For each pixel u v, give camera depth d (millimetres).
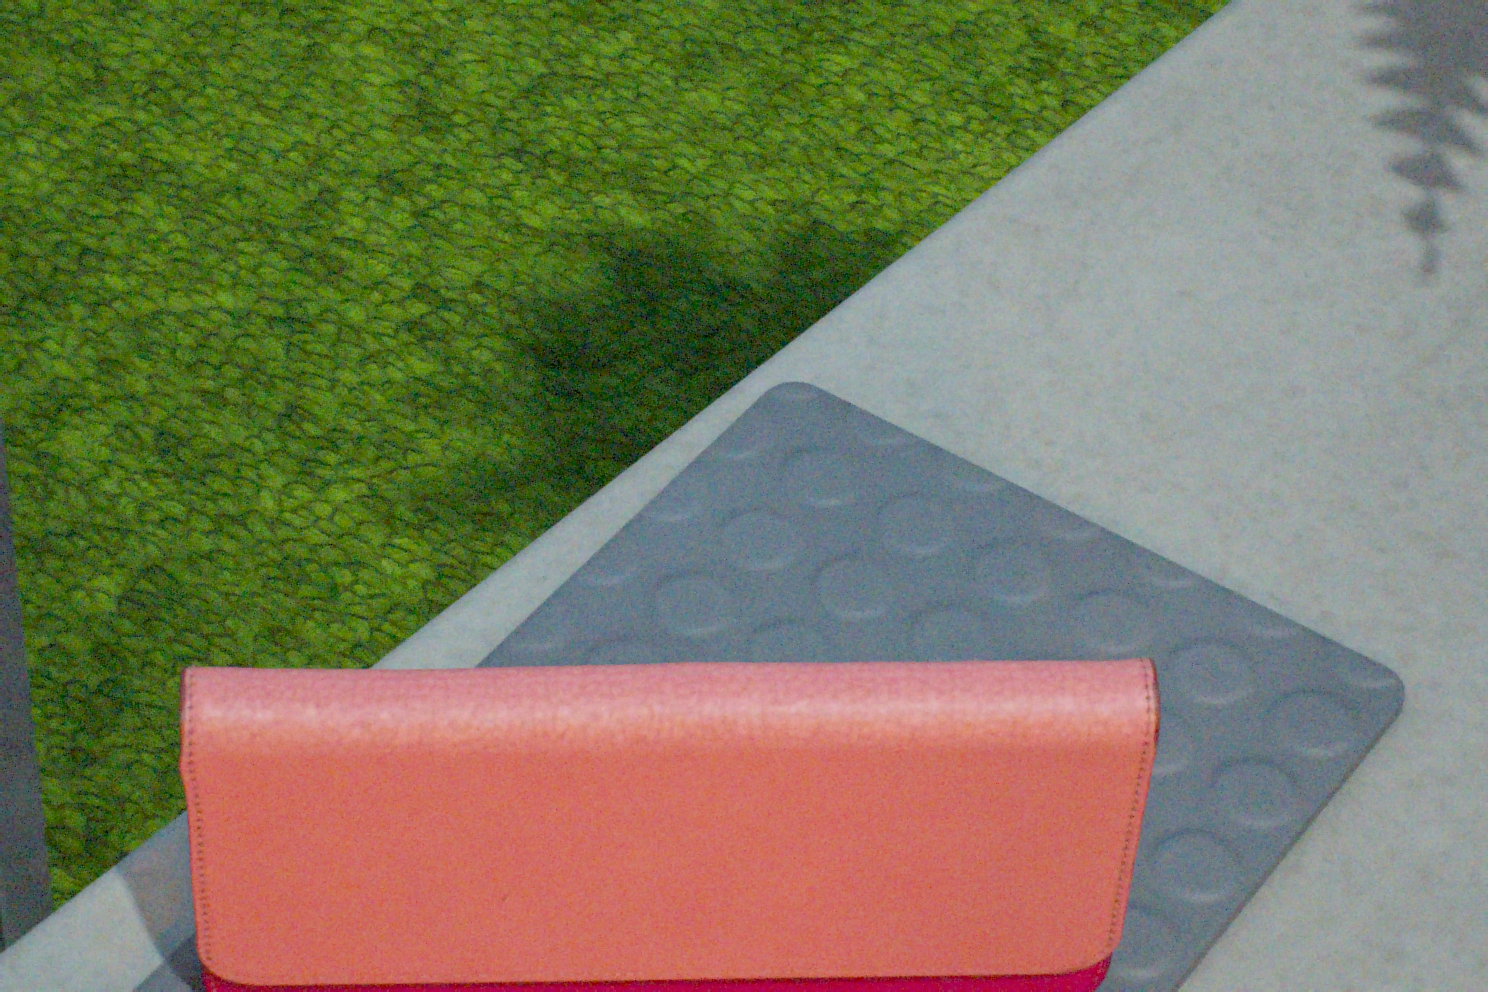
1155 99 1078
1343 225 1043
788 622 926
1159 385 996
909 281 1020
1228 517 963
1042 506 957
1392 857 888
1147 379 997
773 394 981
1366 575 951
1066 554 946
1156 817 888
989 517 954
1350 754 904
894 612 930
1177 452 979
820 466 964
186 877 869
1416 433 987
